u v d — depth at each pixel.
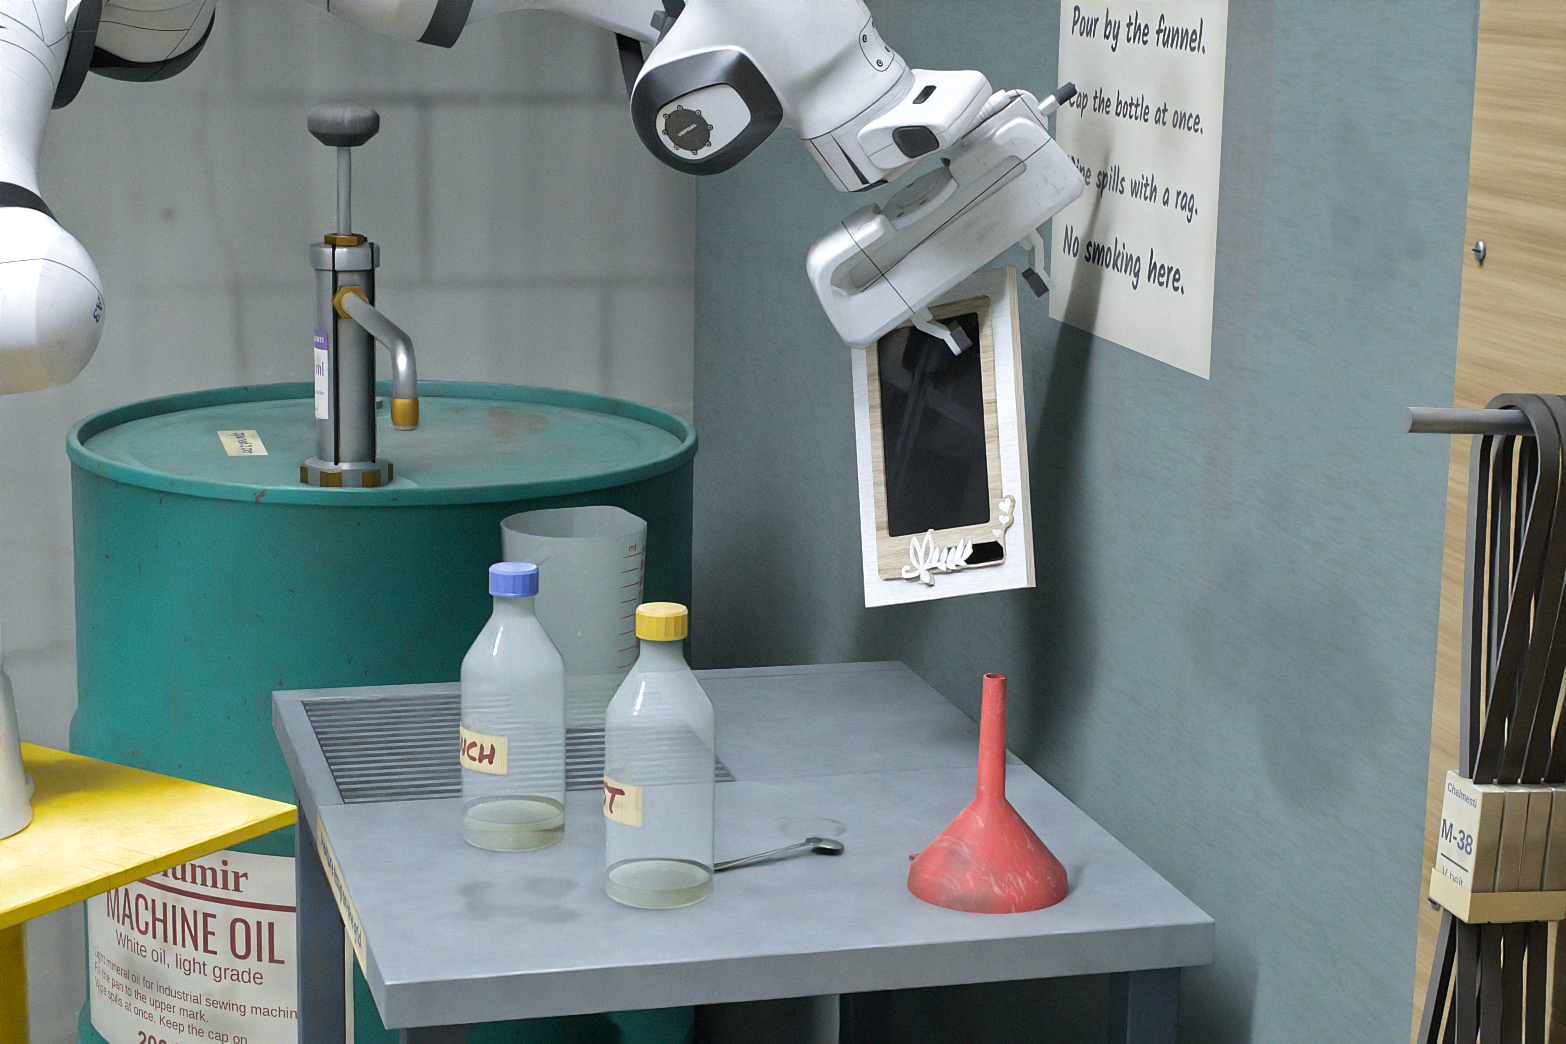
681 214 3.288
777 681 2.403
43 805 1.932
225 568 2.516
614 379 3.307
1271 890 1.858
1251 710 1.878
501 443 2.788
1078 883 1.922
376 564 2.498
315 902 2.337
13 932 1.890
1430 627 1.642
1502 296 1.504
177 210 3.144
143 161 3.124
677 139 2.013
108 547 2.599
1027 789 2.124
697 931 1.818
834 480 2.776
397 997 1.726
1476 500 1.418
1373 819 1.718
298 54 3.144
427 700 2.327
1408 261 1.652
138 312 3.154
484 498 2.506
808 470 2.862
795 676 2.420
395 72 3.174
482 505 2.509
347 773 2.130
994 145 2.029
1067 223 2.162
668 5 2.043
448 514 2.502
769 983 1.786
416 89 3.184
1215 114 1.899
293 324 3.200
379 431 2.837
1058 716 2.217
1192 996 1.987
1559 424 1.368
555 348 3.282
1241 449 1.879
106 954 2.696
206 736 2.556
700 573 3.308
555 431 2.857
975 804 1.894
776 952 1.785
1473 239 1.531
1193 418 1.952
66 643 3.206
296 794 2.332
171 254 3.151
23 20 1.890
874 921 1.842
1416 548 1.655
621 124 3.250
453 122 3.201
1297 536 1.804
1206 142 1.915
